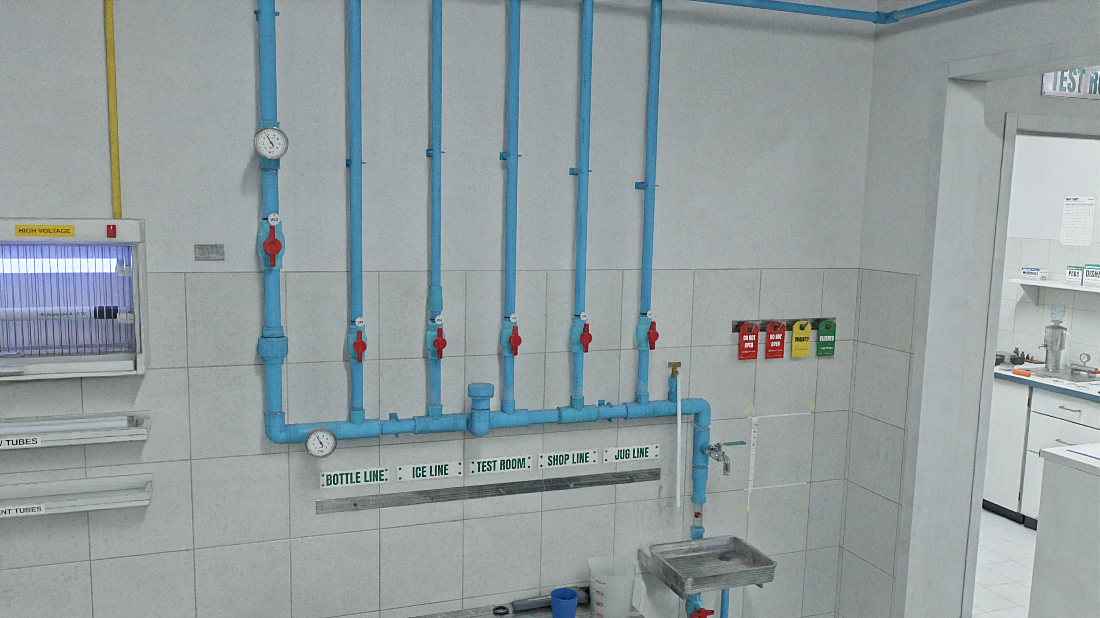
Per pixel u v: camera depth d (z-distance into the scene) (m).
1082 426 4.638
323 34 1.884
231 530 1.953
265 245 1.789
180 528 1.915
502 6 2.011
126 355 1.819
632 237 2.203
